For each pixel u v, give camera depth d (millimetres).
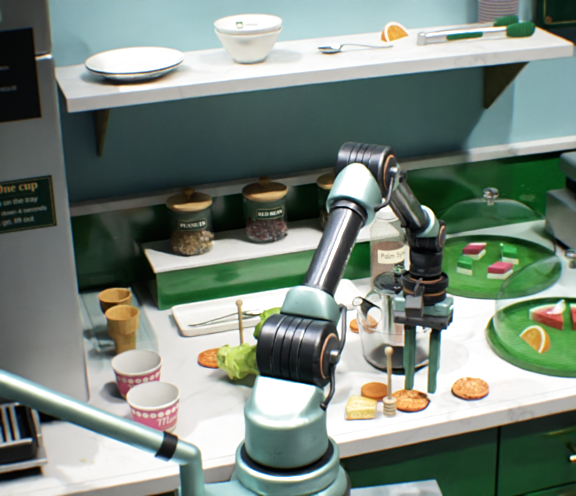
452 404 1844
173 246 2190
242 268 2196
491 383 1899
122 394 1884
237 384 1924
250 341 2059
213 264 2176
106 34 2131
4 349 1746
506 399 1852
